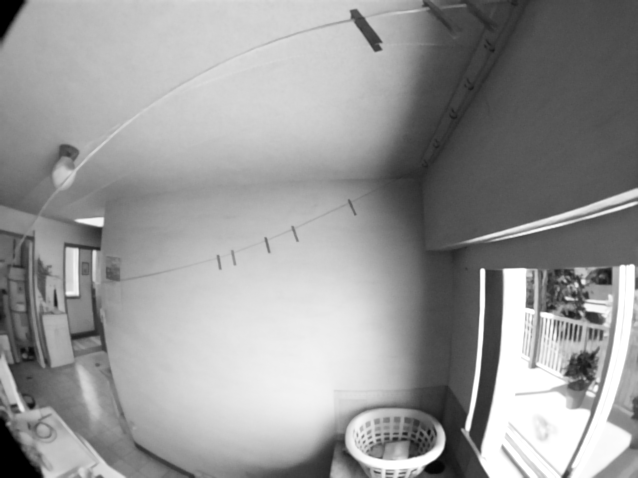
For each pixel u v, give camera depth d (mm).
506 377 624
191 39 355
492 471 483
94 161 760
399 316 1221
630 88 118
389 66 513
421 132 829
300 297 1260
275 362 1212
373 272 1261
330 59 490
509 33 333
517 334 650
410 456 866
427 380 1158
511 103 410
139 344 1253
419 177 1299
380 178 1327
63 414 699
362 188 1327
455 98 596
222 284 1289
